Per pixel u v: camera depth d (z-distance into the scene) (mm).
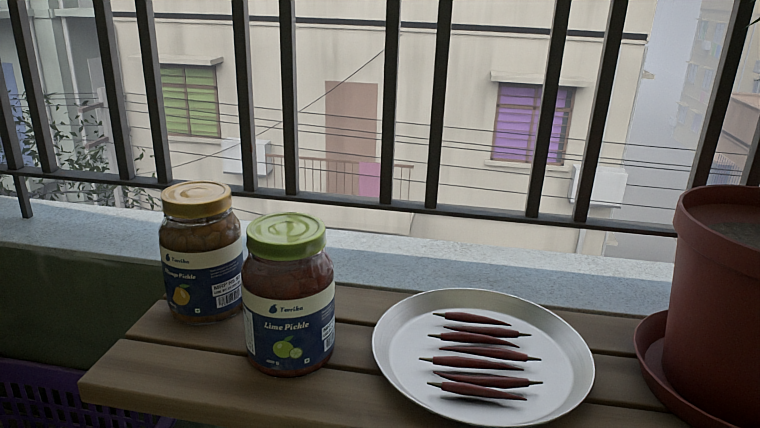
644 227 576
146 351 467
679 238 413
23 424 768
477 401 423
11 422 772
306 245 403
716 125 522
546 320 514
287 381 438
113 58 607
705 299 381
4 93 653
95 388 426
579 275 618
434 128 572
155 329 497
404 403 419
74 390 699
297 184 630
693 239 378
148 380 433
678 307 415
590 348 491
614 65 517
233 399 417
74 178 667
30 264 660
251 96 601
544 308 521
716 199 455
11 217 716
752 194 452
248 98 594
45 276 663
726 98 511
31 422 737
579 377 444
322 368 455
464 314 515
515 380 430
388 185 605
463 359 453
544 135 555
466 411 412
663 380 442
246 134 611
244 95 593
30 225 695
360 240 685
